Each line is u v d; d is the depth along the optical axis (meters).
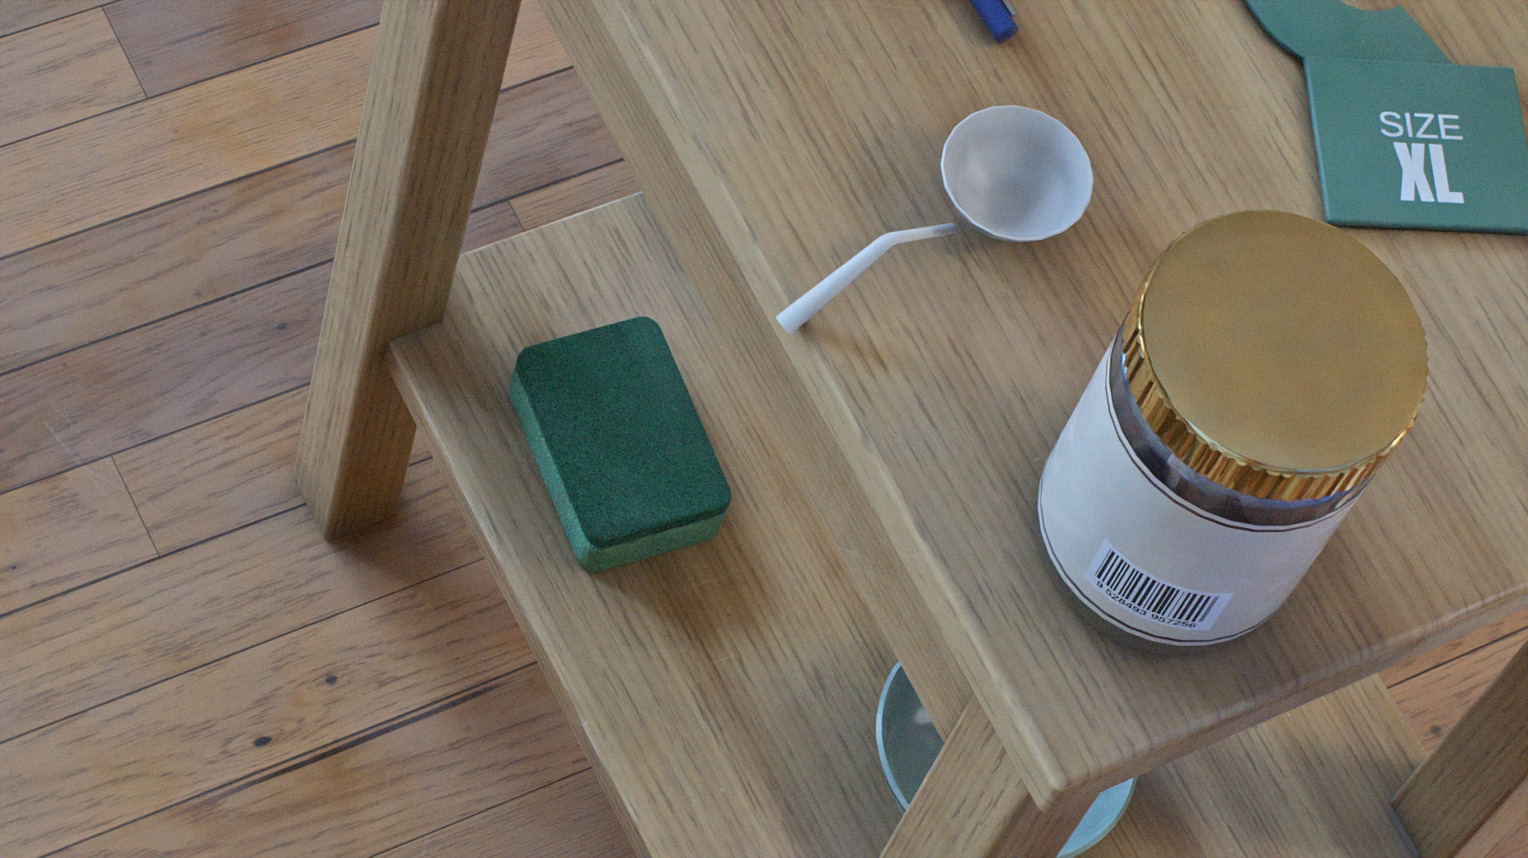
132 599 1.836
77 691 1.810
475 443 1.692
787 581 1.691
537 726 1.845
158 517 1.857
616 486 1.659
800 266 1.229
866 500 1.298
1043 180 1.252
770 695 1.665
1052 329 1.236
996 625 1.186
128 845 1.782
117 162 1.938
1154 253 1.256
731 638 1.674
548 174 1.981
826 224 1.238
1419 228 1.276
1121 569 1.155
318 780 1.813
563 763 1.839
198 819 1.793
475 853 1.811
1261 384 1.092
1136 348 1.097
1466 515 1.234
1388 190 1.278
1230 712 1.188
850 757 1.659
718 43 1.261
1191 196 1.268
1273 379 1.094
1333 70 1.296
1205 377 1.090
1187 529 1.121
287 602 1.850
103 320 1.898
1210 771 1.687
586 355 1.685
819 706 1.667
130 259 1.915
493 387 1.706
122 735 1.805
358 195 1.639
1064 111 1.274
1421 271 1.272
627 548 1.662
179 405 1.885
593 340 1.689
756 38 1.264
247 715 1.821
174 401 1.886
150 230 1.925
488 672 1.853
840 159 1.250
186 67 1.970
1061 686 1.180
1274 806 1.686
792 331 1.218
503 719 1.843
